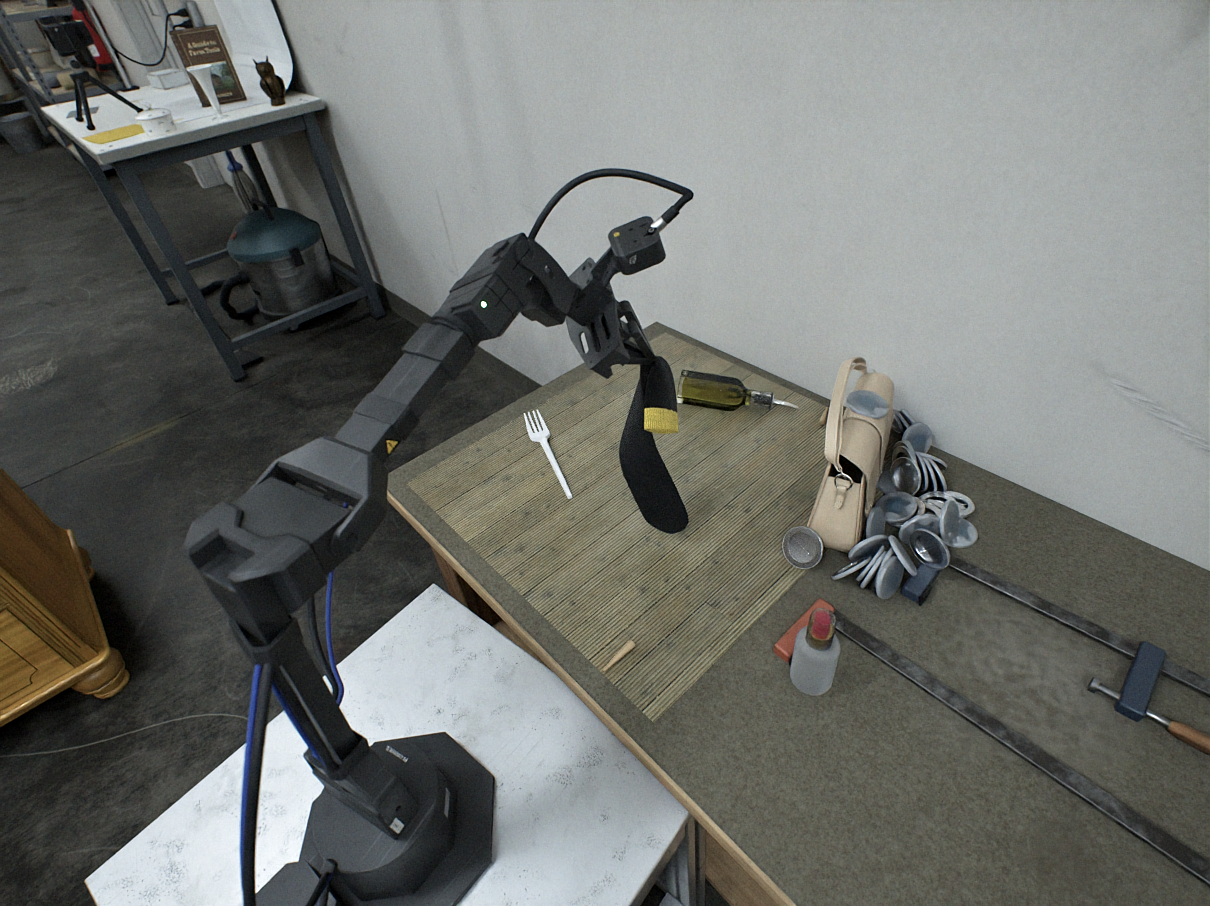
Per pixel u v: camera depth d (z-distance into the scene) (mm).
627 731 729
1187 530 830
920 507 912
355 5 1702
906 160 860
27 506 1503
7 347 2694
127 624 1551
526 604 870
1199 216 671
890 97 836
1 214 4079
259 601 439
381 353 2412
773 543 914
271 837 714
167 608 1578
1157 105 653
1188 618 777
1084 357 819
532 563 922
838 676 758
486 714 802
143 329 2718
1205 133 637
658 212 1252
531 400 1223
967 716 699
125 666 1462
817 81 896
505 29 1316
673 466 1051
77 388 2398
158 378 2406
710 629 817
